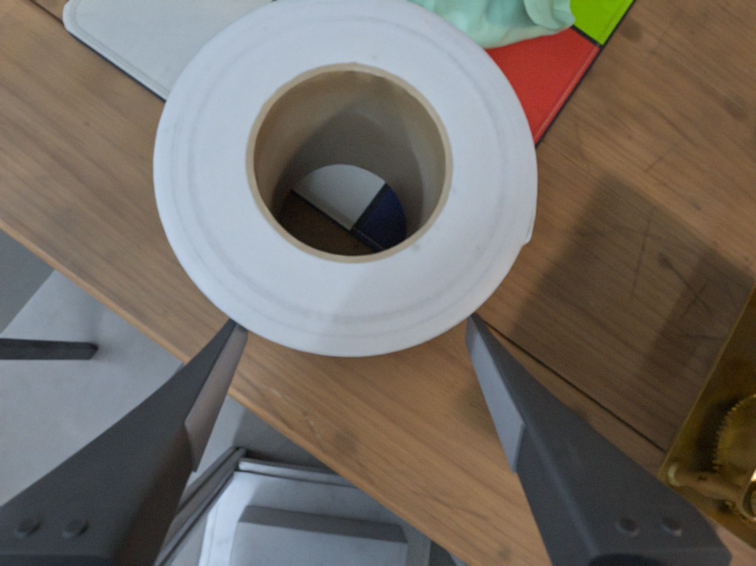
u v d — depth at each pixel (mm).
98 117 291
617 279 310
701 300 314
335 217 295
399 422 282
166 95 295
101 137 289
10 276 700
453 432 284
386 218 298
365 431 279
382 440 279
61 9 299
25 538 97
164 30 302
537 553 279
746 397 247
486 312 298
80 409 1092
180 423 134
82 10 298
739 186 330
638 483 117
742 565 290
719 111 338
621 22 339
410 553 979
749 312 255
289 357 281
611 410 296
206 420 152
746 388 248
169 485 124
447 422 285
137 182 287
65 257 276
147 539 110
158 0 304
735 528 236
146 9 303
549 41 330
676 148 330
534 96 322
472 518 278
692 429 242
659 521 106
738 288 318
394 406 283
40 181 281
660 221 320
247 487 966
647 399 300
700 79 340
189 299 280
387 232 297
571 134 322
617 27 338
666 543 101
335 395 280
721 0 353
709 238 322
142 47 299
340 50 196
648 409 299
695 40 345
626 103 331
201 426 147
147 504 111
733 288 318
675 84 337
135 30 300
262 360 279
